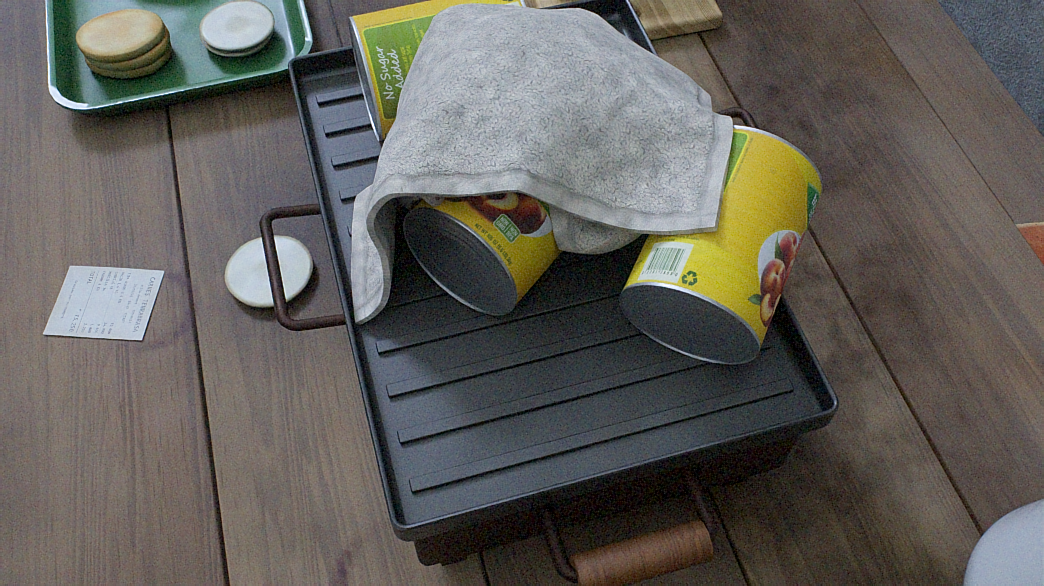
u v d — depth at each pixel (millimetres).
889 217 732
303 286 691
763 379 535
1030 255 713
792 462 624
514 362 538
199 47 832
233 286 691
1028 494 613
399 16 581
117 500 613
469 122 490
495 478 504
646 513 607
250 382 658
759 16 853
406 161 485
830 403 514
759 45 834
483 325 551
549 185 484
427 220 516
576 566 492
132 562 591
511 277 504
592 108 499
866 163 761
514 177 477
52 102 800
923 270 706
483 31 517
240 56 816
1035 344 672
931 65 1232
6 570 589
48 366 665
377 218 503
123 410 647
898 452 629
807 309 687
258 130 783
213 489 618
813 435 635
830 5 861
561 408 526
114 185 752
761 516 605
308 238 723
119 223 732
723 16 854
